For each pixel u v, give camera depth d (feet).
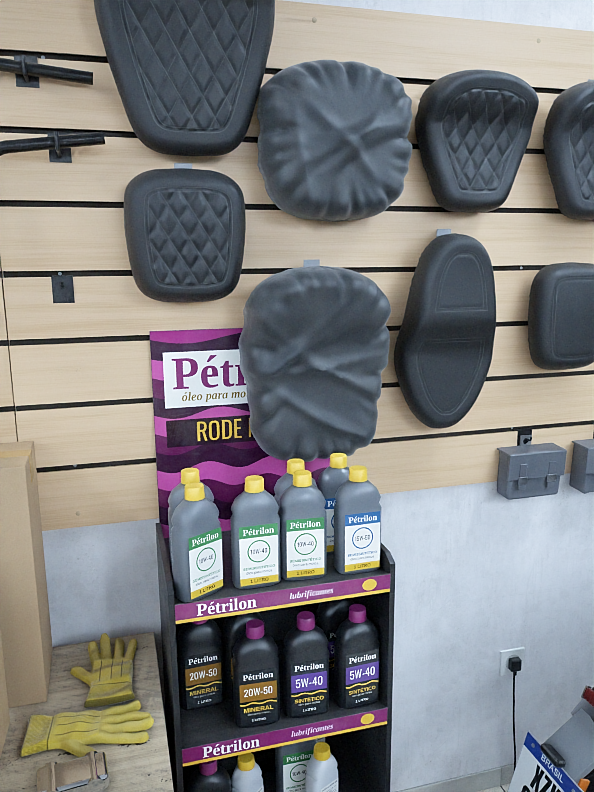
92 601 5.507
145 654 5.143
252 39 4.627
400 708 6.578
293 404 5.065
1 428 4.978
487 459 6.209
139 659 5.080
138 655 5.131
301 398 5.100
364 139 4.816
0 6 4.465
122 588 5.557
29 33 4.541
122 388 5.166
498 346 6.011
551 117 5.477
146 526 5.512
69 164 4.763
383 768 5.132
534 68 5.596
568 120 5.397
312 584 4.607
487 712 6.893
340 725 4.881
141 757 4.079
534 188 5.809
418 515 6.211
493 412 6.130
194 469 4.750
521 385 6.157
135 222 4.618
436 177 5.283
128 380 5.167
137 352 5.145
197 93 4.633
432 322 5.314
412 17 5.234
